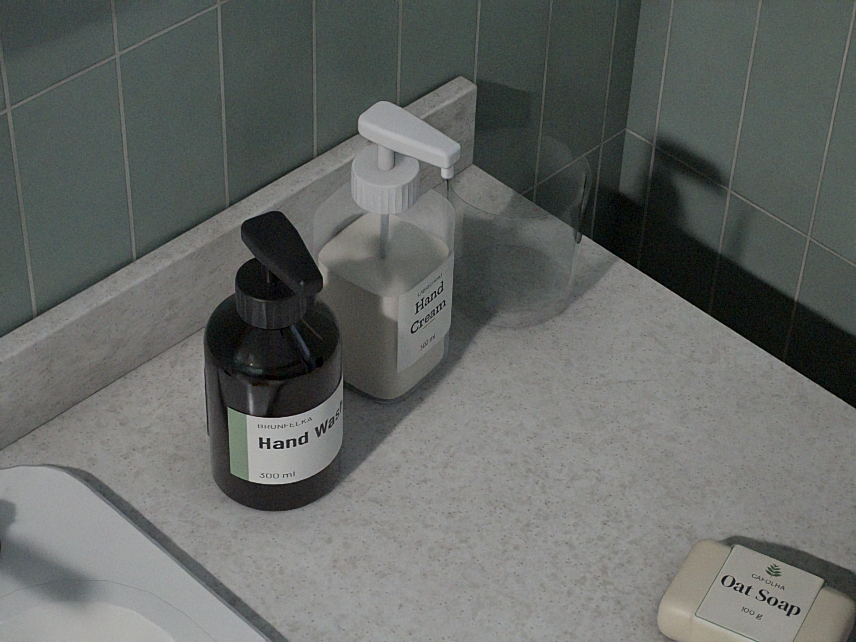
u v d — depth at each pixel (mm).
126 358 1124
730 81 1328
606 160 1425
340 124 1185
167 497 1068
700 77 1346
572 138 1378
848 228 1314
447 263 1091
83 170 1049
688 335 1169
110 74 1028
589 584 1034
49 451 1089
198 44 1064
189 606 1000
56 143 1025
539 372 1144
